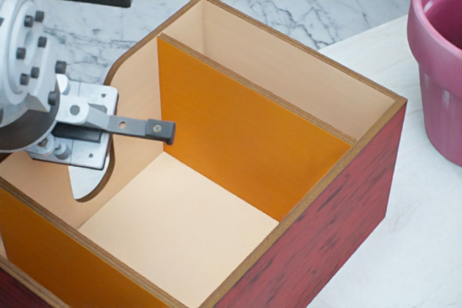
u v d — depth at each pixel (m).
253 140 0.677
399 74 0.825
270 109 0.645
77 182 0.749
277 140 0.660
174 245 0.704
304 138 0.640
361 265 0.701
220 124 0.691
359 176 0.634
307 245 0.616
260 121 0.659
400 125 0.653
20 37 0.443
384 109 0.651
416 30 0.688
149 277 0.687
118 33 0.860
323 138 0.628
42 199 0.660
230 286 0.547
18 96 0.461
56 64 0.503
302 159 0.655
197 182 0.742
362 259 0.705
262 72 0.710
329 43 0.853
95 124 0.555
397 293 0.686
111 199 0.731
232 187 0.729
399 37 0.855
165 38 0.676
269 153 0.674
